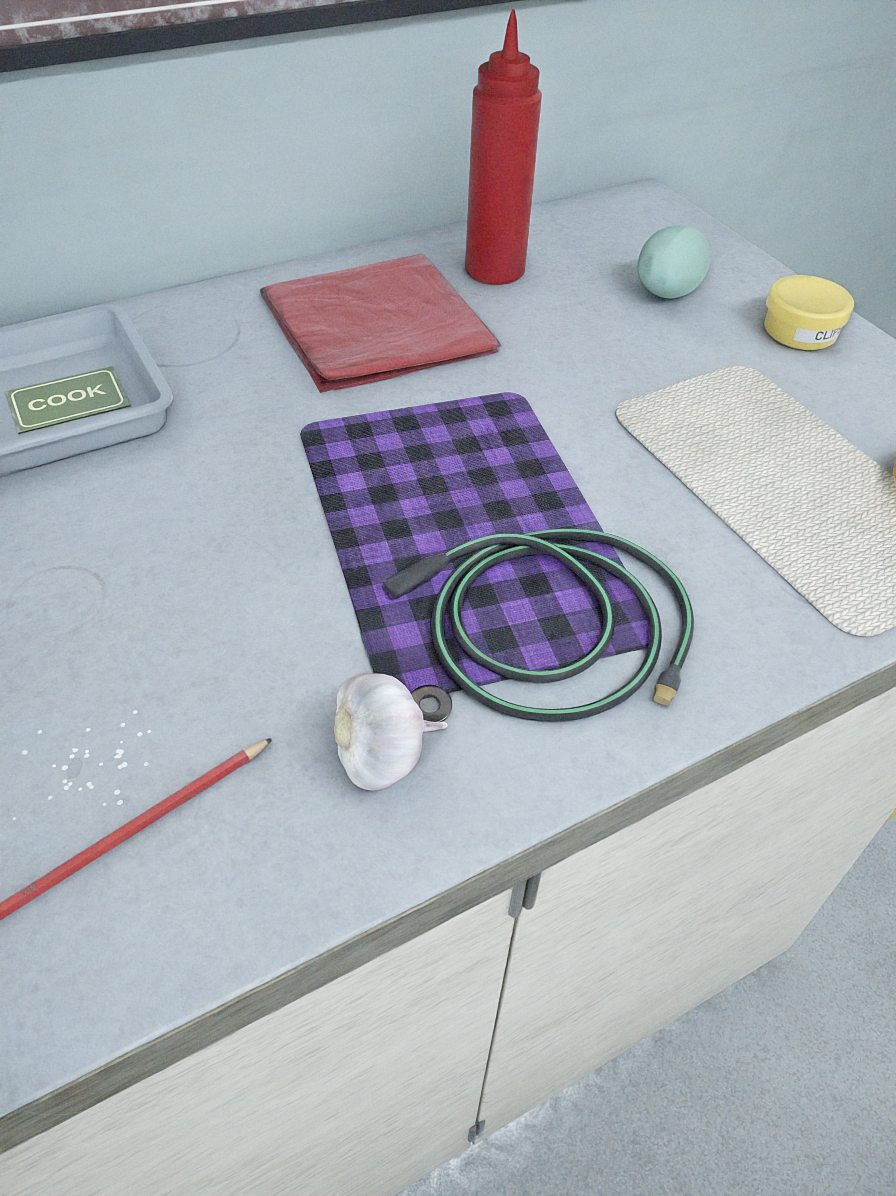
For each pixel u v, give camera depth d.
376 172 0.847
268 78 0.748
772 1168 1.177
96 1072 0.400
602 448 0.693
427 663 0.550
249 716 0.523
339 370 0.720
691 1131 1.202
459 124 0.856
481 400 0.724
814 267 1.247
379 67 0.785
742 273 0.873
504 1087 0.958
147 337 0.767
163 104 0.723
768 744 0.550
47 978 0.424
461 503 0.644
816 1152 1.191
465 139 0.869
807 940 1.376
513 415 0.713
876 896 1.425
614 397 0.736
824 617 0.588
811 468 0.681
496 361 0.763
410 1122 0.858
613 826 0.513
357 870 0.464
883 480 0.675
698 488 0.662
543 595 0.590
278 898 0.453
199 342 0.765
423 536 0.621
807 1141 1.199
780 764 0.679
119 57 0.687
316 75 0.764
